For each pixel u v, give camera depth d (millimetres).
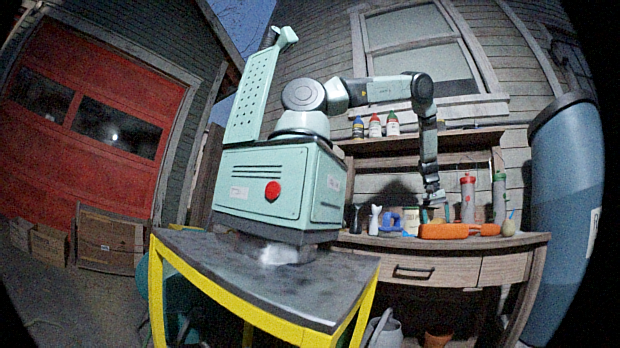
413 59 1234
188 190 1989
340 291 220
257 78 479
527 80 482
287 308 162
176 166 1917
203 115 2176
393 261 480
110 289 768
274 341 602
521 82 528
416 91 464
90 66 1092
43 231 533
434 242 403
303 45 1990
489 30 682
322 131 427
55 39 568
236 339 836
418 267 426
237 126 458
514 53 539
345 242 599
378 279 488
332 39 1720
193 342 520
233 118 478
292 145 353
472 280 302
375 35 1539
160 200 1716
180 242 327
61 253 574
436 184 588
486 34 704
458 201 763
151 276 329
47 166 765
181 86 2028
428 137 558
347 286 240
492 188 636
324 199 352
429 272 399
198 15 2023
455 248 357
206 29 2160
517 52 516
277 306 167
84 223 925
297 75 1875
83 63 1013
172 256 294
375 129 1032
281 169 347
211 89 2260
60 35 611
